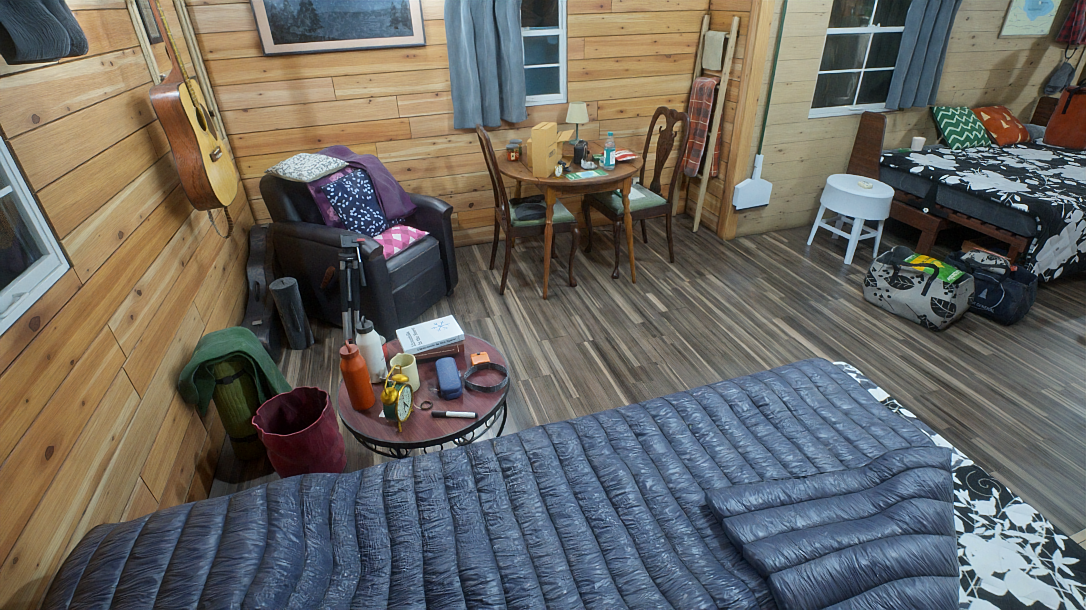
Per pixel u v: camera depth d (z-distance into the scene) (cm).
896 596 88.3
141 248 180.7
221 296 251.2
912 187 346.9
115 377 151.7
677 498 115.6
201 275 230.8
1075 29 375.1
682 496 116.0
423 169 351.6
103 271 154.7
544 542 107.1
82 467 129.1
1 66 123.5
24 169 126.7
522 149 342.9
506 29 315.2
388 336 277.9
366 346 159.3
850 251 345.5
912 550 93.8
